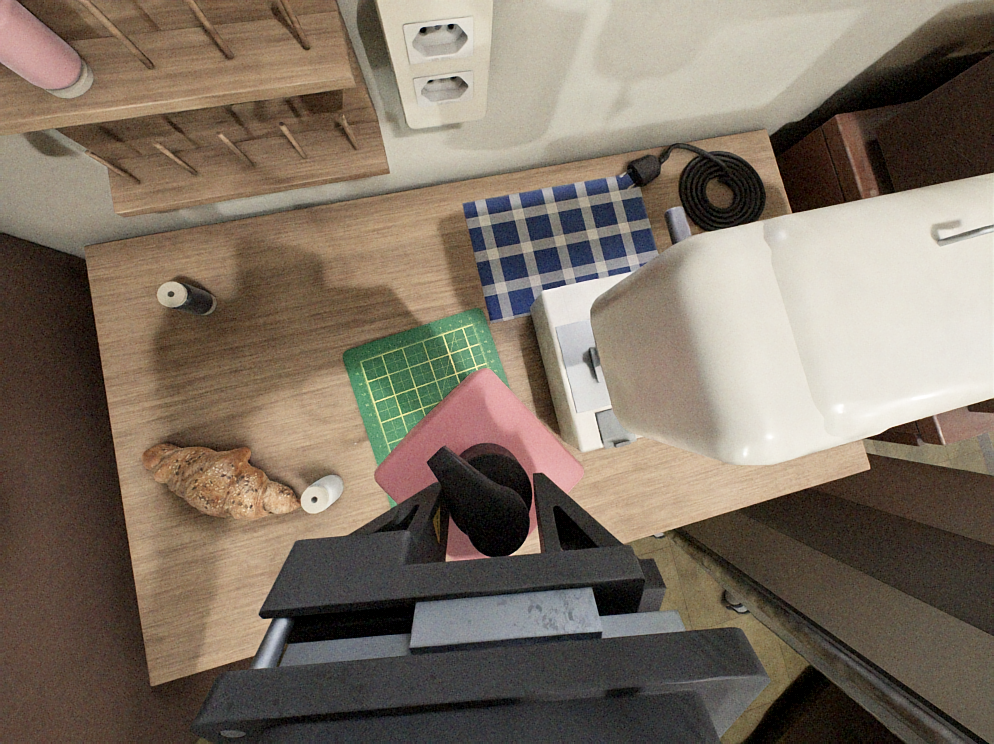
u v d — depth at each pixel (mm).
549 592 72
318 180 282
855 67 389
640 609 96
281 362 378
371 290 394
